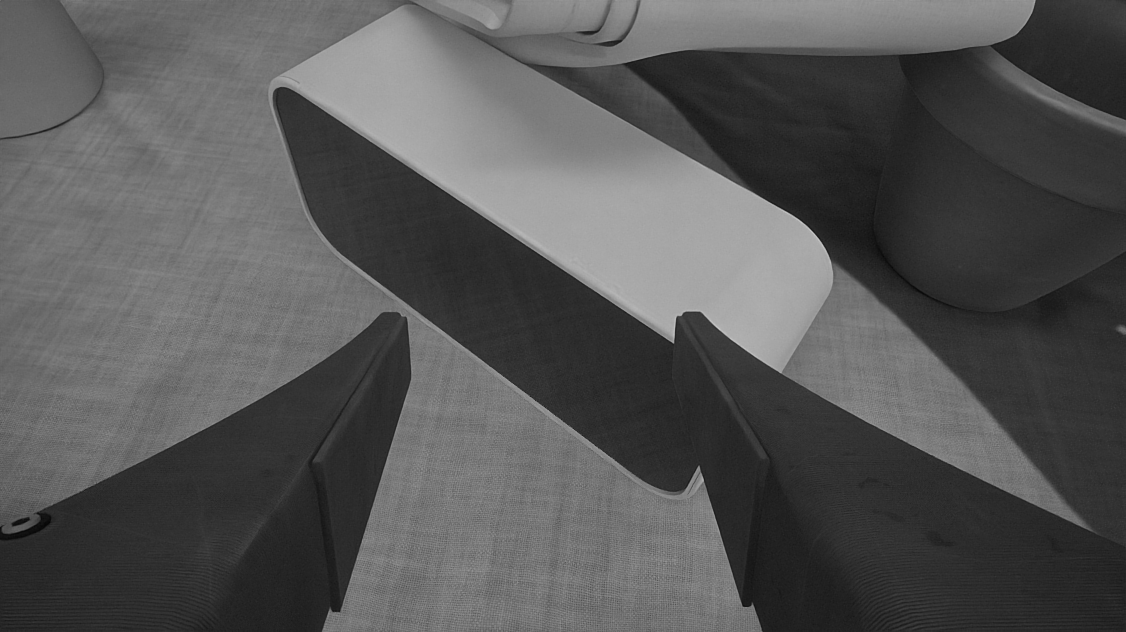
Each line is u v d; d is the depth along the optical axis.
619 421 0.201
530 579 0.202
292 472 0.077
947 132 0.214
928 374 0.250
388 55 0.207
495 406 0.232
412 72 0.203
